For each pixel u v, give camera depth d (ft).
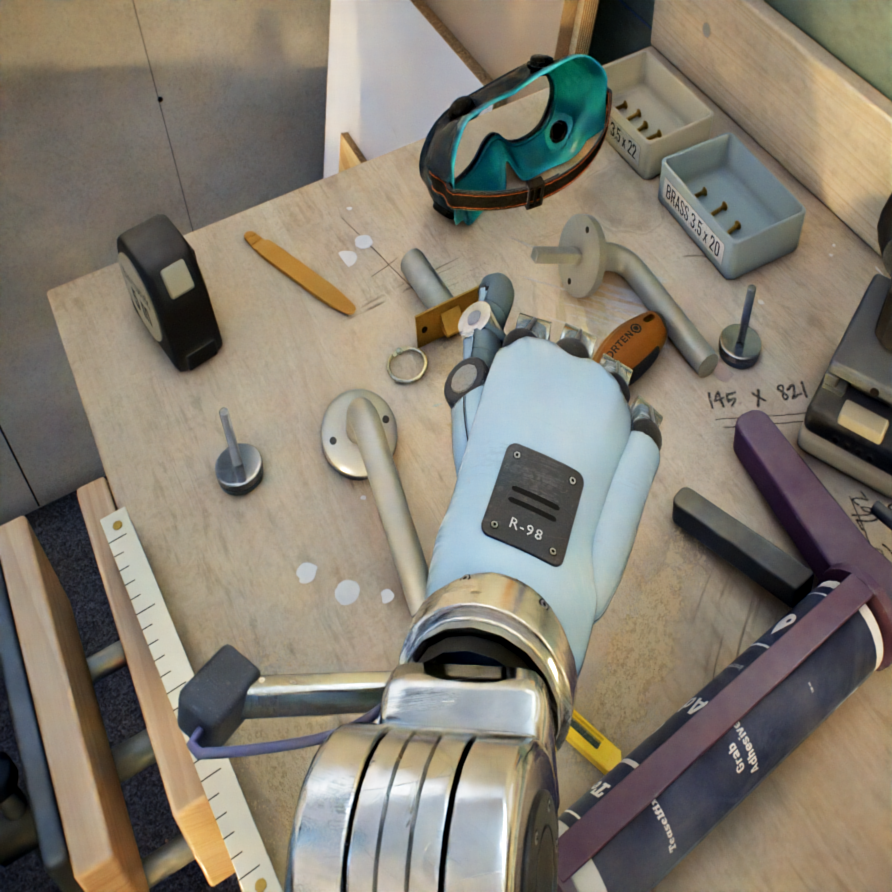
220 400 2.185
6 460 5.465
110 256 5.117
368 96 4.220
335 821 0.839
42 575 1.932
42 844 1.636
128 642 1.831
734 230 2.509
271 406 2.176
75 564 5.549
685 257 2.479
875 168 2.397
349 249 2.487
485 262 2.462
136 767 2.052
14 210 4.698
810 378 2.237
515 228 2.540
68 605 2.152
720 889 1.578
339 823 0.838
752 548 1.850
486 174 2.611
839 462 2.038
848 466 2.029
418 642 1.064
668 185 2.536
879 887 1.582
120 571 1.791
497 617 1.038
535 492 1.203
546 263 2.279
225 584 1.906
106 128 4.724
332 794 0.854
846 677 1.646
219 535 1.973
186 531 1.978
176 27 4.639
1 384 5.182
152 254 2.107
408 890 0.807
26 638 1.834
